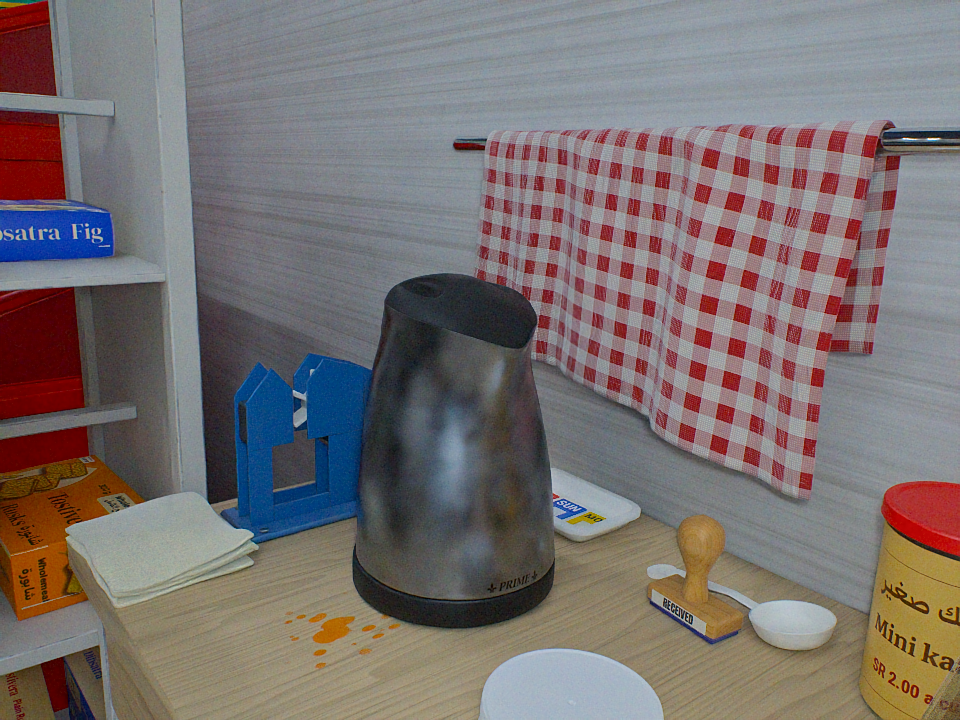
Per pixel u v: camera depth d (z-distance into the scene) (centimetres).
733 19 58.9
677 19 62.8
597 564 61.6
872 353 48.7
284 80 117.5
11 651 64.7
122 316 83.0
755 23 57.6
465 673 47.7
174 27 61.7
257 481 63.9
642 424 70.9
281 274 126.7
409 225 96.2
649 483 71.1
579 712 40.3
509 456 51.4
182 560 56.8
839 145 46.4
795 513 60.0
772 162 50.3
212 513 63.9
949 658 41.0
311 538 64.3
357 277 107.7
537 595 54.2
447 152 88.4
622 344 62.2
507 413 51.0
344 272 110.4
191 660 48.1
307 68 111.5
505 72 79.3
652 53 65.0
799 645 49.5
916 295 51.2
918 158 50.1
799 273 49.4
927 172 49.8
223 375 153.1
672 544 65.4
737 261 53.1
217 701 44.5
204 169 147.5
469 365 49.4
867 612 56.5
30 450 116.6
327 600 55.2
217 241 146.8
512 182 69.8
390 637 51.1
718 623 51.1
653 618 54.3
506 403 50.7
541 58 75.1
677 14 62.7
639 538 66.2
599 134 61.4
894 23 50.2
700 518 52.4
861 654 51.0
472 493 50.5
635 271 60.3
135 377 82.0
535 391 54.9
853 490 56.2
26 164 108.6
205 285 154.8
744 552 64.0
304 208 117.5
